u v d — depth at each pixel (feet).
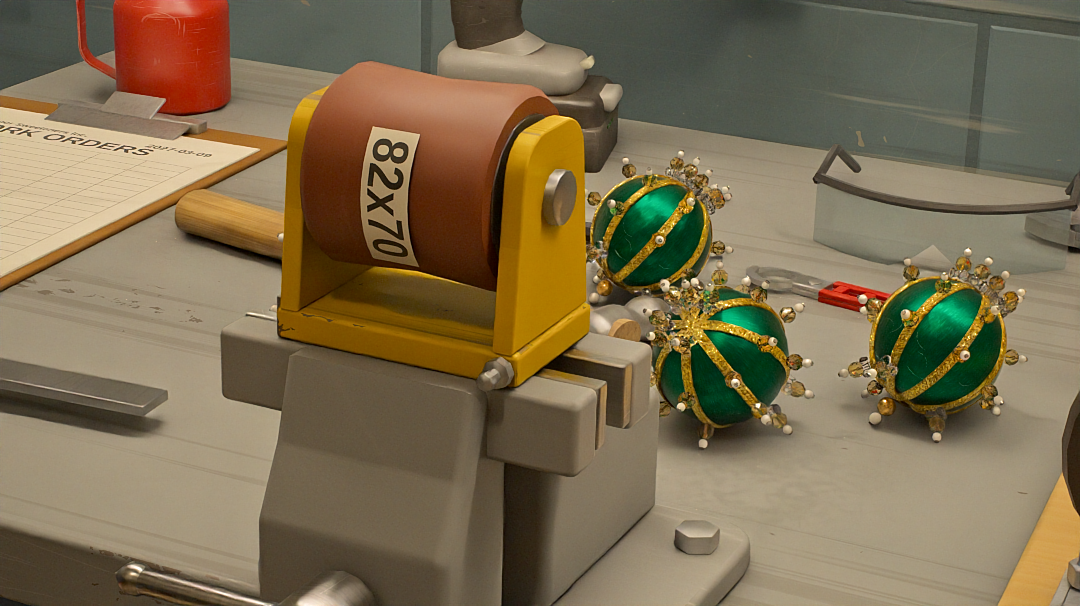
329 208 2.467
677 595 2.781
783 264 4.098
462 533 2.467
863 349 3.709
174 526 3.028
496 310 2.437
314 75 5.269
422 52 5.186
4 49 5.731
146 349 3.625
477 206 2.386
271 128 4.842
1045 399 3.528
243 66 5.330
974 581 2.939
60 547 2.994
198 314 3.779
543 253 2.467
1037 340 3.770
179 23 4.831
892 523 3.095
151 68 4.863
